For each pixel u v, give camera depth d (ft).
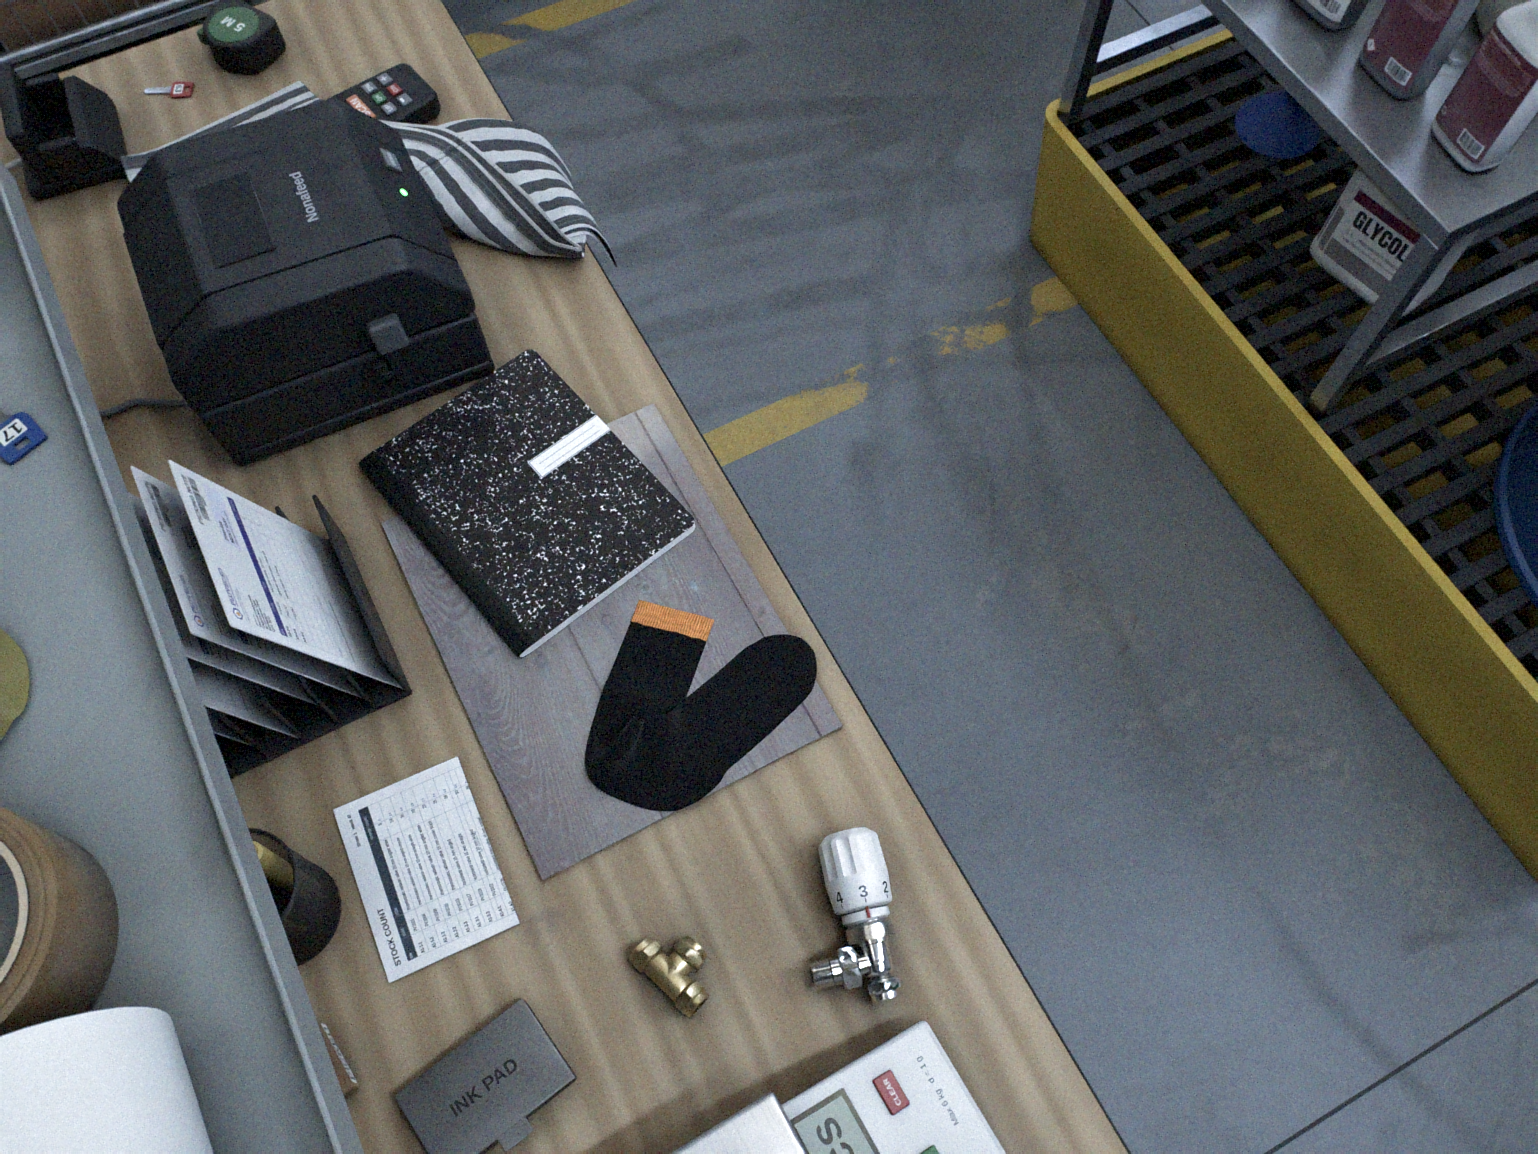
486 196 3.963
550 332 3.868
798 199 7.925
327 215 3.329
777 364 7.387
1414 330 5.841
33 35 7.637
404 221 3.395
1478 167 4.961
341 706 3.326
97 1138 1.259
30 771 1.706
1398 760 6.344
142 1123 1.302
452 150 3.993
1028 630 6.655
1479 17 5.321
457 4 8.680
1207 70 7.094
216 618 2.829
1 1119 1.228
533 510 3.541
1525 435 5.805
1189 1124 5.623
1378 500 5.860
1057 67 8.411
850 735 3.309
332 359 3.428
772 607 3.456
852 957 2.967
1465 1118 5.631
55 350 1.956
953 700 6.488
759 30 8.566
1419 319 5.868
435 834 3.191
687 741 3.282
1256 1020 5.812
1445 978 5.890
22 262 2.080
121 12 7.780
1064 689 6.512
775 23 8.594
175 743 1.723
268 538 3.123
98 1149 1.253
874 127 8.184
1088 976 5.898
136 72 4.343
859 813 3.219
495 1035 2.941
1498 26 4.614
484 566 3.466
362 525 3.581
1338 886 6.074
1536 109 4.725
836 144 8.122
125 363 3.822
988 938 3.085
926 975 3.047
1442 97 5.178
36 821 1.676
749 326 7.505
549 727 3.309
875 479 7.052
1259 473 6.606
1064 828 6.199
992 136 8.148
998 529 6.914
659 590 3.479
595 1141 2.892
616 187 7.971
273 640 2.841
